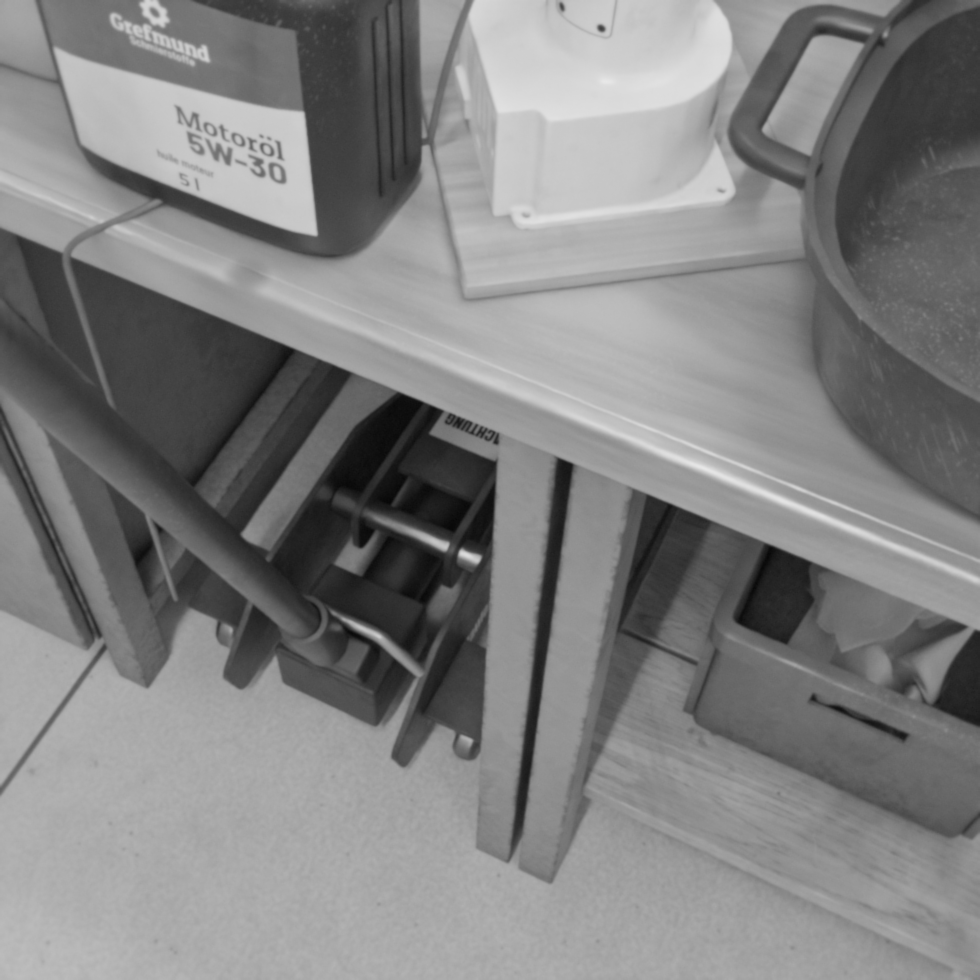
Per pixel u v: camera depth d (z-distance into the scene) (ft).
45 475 4.026
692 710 4.524
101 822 4.878
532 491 2.913
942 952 4.207
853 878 4.321
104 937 4.661
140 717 5.101
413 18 2.334
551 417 2.388
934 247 2.591
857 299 2.082
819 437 2.361
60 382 2.403
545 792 4.170
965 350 2.456
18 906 4.709
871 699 3.871
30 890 4.740
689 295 2.527
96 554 4.365
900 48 2.405
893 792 4.304
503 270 2.490
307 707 5.144
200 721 5.100
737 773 4.499
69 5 2.271
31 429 3.821
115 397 4.402
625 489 2.753
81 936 4.661
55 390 2.398
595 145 2.418
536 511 2.967
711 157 2.642
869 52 2.350
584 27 2.341
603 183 2.499
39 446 3.886
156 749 5.034
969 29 2.508
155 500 2.947
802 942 4.729
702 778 4.486
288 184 2.377
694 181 2.604
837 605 4.263
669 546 4.964
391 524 5.067
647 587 4.869
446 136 2.675
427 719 4.918
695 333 2.478
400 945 4.679
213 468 5.182
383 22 2.228
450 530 5.217
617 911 4.766
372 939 4.687
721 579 4.897
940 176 2.695
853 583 4.253
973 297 2.525
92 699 5.133
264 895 4.757
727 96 2.764
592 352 2.446
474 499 5.140
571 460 2.460
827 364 2.299
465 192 2.594
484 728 4.003
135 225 2.577
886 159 2.596
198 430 5.050
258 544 5.522
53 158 2.666
